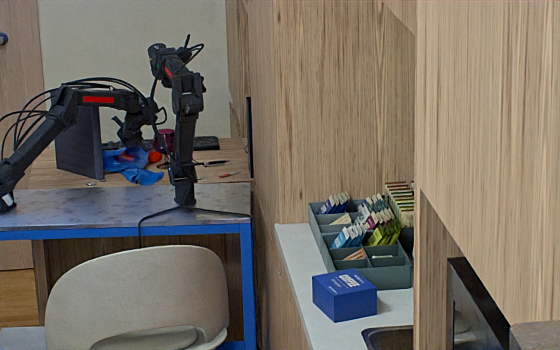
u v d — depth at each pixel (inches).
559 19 44.83
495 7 52.74
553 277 47.31
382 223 137.93
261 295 177.14
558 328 40.08
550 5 45.71
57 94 168.80
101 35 212.73
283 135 143.21
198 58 215.72
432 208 70.30
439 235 70.84
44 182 178.95
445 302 72.12
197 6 213.03
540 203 48.32
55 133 167.14
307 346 126.45
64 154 182.50
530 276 50.19
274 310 159.16
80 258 184.47
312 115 142.87
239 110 196.36
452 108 61.14
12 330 174.47
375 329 120.41
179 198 164.64
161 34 213.79
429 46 65.17
